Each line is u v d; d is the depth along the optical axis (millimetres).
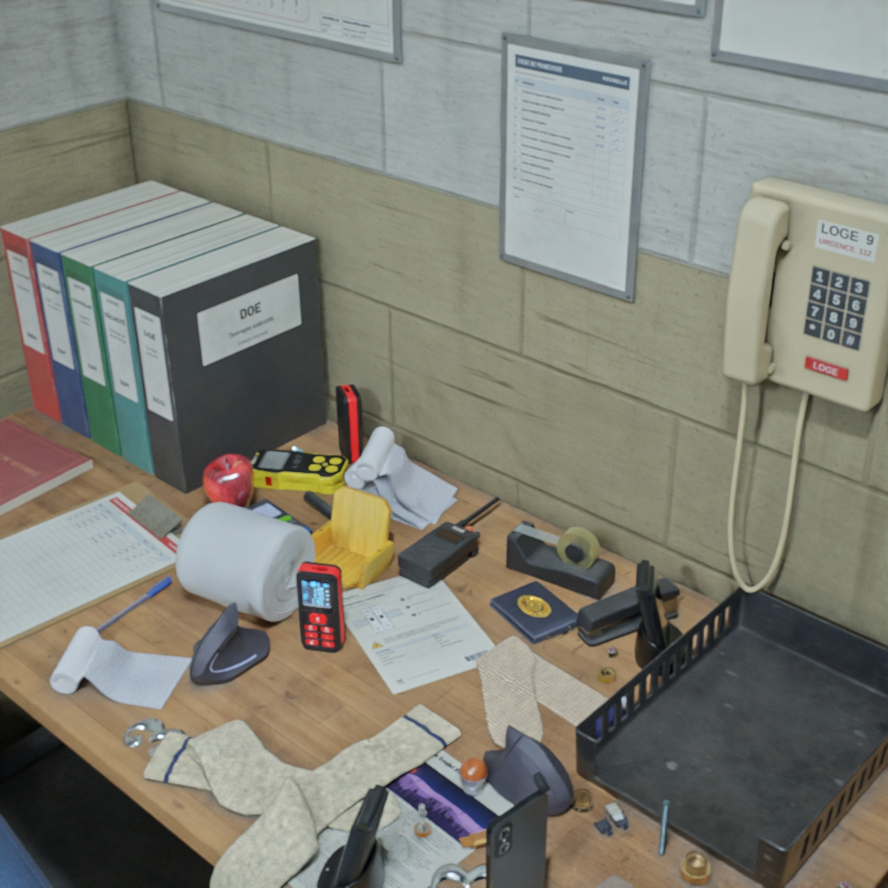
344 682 1547
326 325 2023
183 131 2086
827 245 1336
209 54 1967
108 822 2367
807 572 1565
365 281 1919
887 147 1295
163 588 1707
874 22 1251
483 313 1776
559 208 1606
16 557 1772
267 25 1845
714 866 1300
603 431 1706
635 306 1590
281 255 1896
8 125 2015
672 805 1366
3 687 1569
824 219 1328
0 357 2142
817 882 1282
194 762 1423
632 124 1486
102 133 2145
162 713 1504
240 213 2030
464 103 1655
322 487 1906
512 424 1820
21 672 1569
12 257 2000
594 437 1721
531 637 1600
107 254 1887
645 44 1440
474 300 1778
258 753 1413
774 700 1506
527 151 1607
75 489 1929
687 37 1401
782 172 1385
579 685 1531
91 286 1870
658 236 1527
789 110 1352
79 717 1499
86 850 2310
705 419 1583
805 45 1308
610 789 1380
